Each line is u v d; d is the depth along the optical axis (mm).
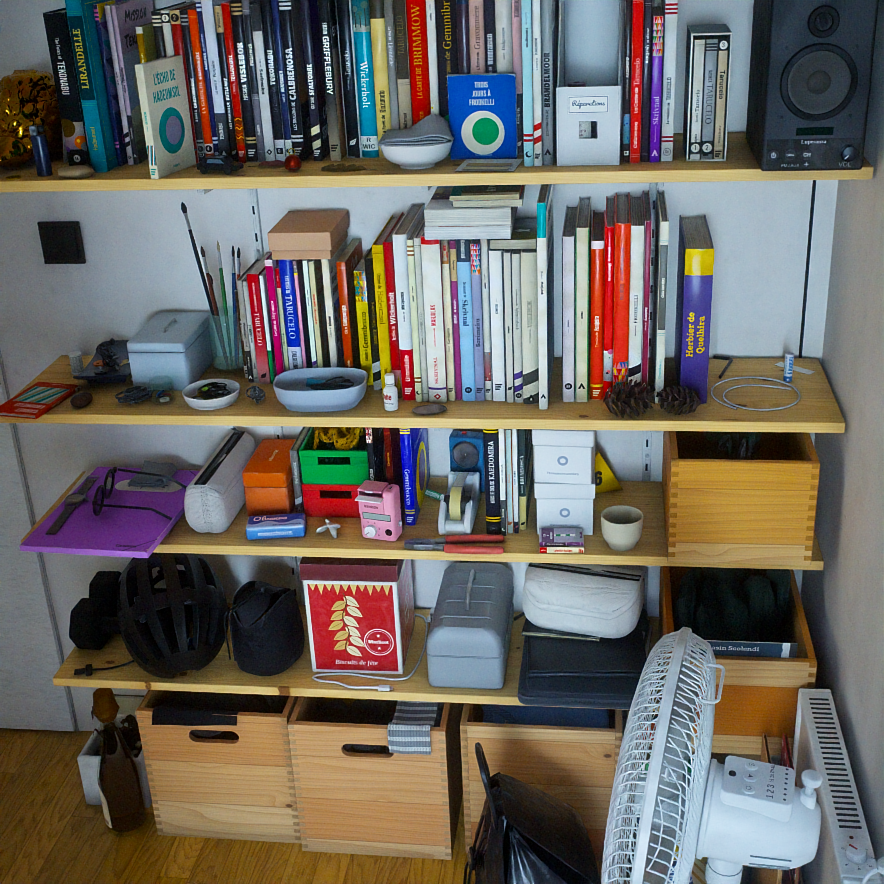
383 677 2276
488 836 1947
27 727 2757
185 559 2346
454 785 2372
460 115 1890
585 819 2289
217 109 1936
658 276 1943
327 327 2099
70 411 2095
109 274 2290
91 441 2446
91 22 1883
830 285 2106
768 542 1997
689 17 1973
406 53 1887
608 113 1802
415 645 2375
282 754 2317
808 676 1959
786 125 1697
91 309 2325
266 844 2406
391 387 2019
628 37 1768
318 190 2171
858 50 1644
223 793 2376
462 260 1956
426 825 2318
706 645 1431
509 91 1864
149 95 1840
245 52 1898
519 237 1952
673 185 2088
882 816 1657
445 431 2337
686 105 1844
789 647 1952
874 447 1739
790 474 1941
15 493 2499
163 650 2256
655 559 2054
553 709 2398
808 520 1971
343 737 2256
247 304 2116
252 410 2063
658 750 1275
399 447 2221
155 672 2296
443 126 1852
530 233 1970
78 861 2386
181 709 2312
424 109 1919
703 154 1826
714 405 1995
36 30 2117
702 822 1380
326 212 2145
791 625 2145
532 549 2093
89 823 2484
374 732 2242
